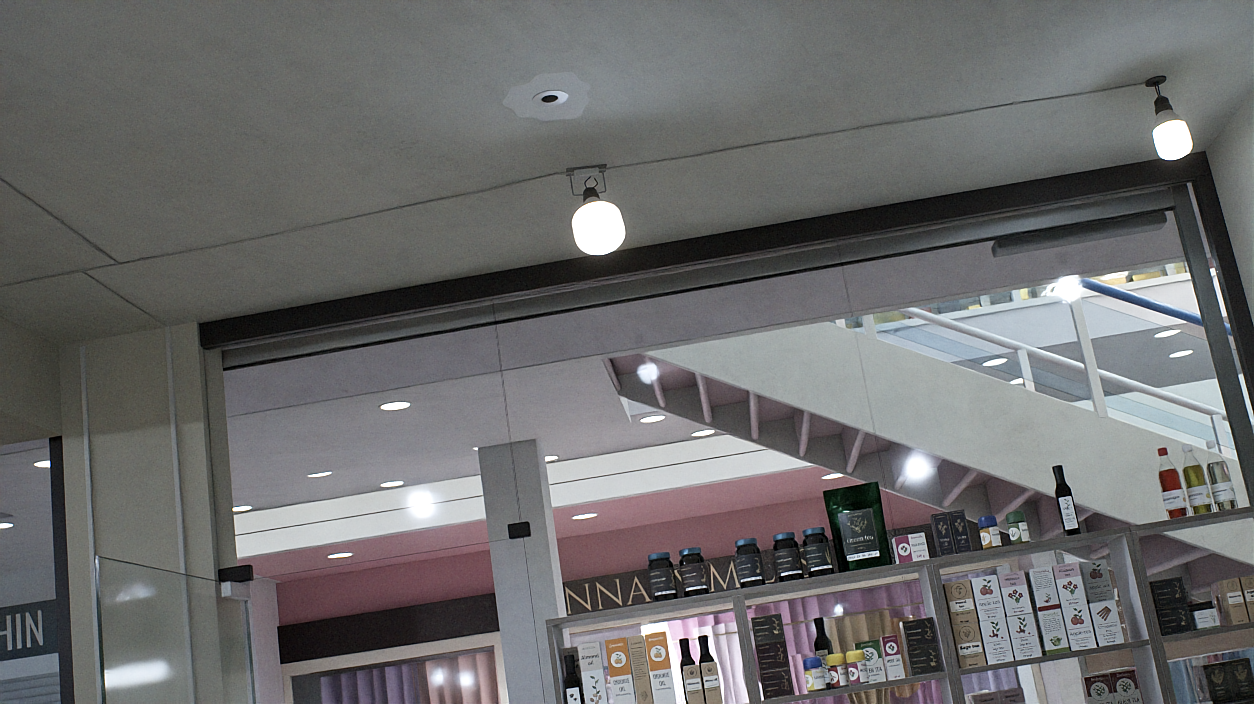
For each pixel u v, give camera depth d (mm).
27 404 4479
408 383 5920
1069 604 4005
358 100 3353
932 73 3685
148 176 3583
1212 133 4425
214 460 4692
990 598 4027
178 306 4568
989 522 4077
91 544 4566
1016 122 4100
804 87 3655
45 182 3523
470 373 5912
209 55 3040
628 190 4174
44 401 4599
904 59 3578
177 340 4731
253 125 3396
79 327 4621
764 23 3280
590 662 4095
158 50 2986
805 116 3837
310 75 3197
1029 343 10073
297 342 4938
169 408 4656
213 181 3673
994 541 4062
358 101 3358
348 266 4445
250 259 4258
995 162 4397
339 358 5414
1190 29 3647
